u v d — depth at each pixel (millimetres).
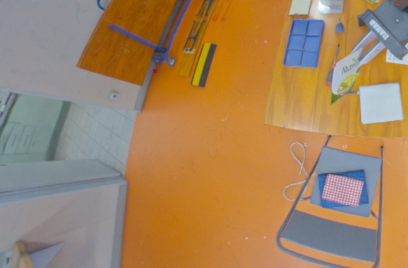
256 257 916
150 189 1099
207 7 1979
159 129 1384
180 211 1040
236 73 1617
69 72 739
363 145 1315
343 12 907
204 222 1020
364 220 1066
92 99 925
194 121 1427
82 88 842
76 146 1209
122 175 1124
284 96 754
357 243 529
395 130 673
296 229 554
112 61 1048
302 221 599
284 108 733
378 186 1175
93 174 858
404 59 790
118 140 1302
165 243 871
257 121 1424
